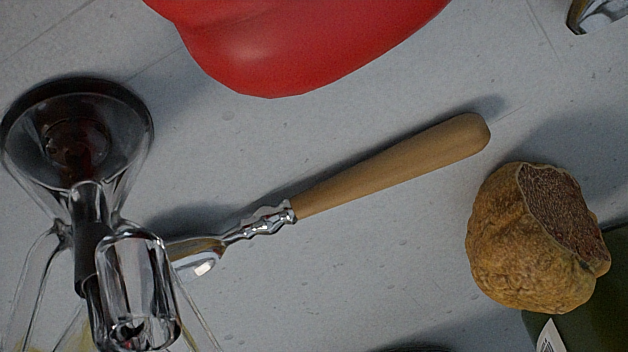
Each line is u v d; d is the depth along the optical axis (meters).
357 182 0.376
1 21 0.303
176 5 0.226
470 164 0.402
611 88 0.392
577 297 0.382
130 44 0.322
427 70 0.361
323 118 0.365
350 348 0.472
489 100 0.380
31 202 0.358
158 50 0.326
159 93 0.339
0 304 0.392
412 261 0.437
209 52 0.240
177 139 0.355
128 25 0.316
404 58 0.355
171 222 0.384
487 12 0.349
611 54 0.379
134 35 0.320
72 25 0.311
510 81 0.376
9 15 0.302
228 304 0.427
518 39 0.362
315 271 0.425
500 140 0.397
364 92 0.362
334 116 0.366
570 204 0.400
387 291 0.448
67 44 0.315
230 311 0.430
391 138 0.381
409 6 0.235
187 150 0.360
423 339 0.482
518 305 0.397
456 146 0.372
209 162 0.367
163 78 0.335
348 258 0.425
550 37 0.365
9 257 0.375
